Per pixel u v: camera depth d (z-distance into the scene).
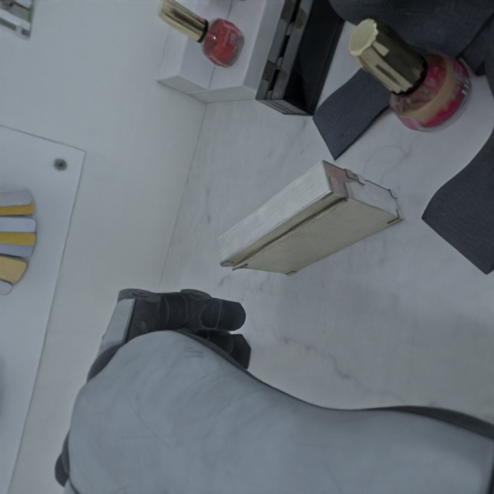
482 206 0.156
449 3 0.165
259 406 0.066
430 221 0.183
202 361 0.074
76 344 0.423
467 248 0.164
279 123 0.303
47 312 0.376
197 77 0.344
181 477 0.061
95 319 0.427
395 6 0.173
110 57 0.355
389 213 0.190
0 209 0.305
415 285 0.188
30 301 0.363
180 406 0.067
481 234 0.155
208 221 0.377
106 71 0.356
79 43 0.337
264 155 0.314
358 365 0.209
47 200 0.345
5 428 0.388
